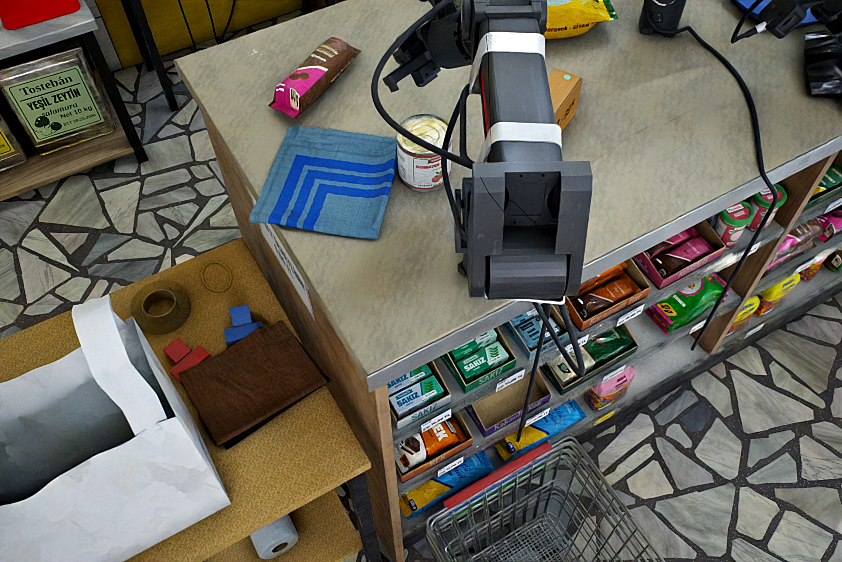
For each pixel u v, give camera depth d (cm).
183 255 208.5
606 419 171.5
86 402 97.0
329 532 147.3
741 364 188.2
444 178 75.5
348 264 94.5
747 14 99.7
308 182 101.8
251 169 103.8
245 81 114.1
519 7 66.5
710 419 179.9
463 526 165.6
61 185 223.6
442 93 112.4
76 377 92.8
